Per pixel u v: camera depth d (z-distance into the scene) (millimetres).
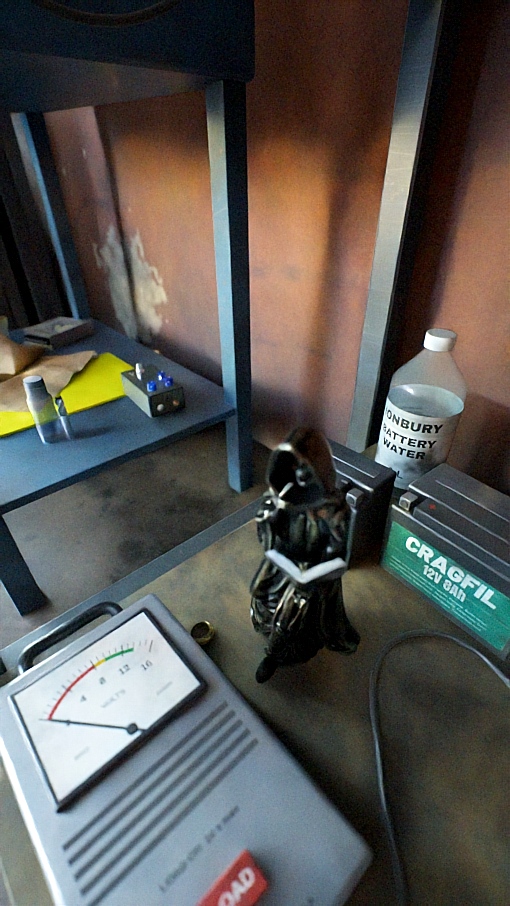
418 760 323
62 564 704
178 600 439
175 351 1120
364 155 549
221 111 501
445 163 485
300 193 643
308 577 257
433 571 412
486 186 465
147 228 984
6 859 277
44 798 253
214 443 1001
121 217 1048
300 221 664
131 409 731
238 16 453
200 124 735
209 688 305
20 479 573
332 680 372
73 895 220
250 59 481
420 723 344
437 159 490
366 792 307
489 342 529
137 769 265
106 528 772
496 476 594
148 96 629
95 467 599
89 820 245
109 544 740
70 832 240
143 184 926
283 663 377
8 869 273
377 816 296
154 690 298
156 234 967
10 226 1163
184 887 222
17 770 264
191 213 847
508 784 311
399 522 424
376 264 533
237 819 245
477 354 546
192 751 273
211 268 871
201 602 437
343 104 543
